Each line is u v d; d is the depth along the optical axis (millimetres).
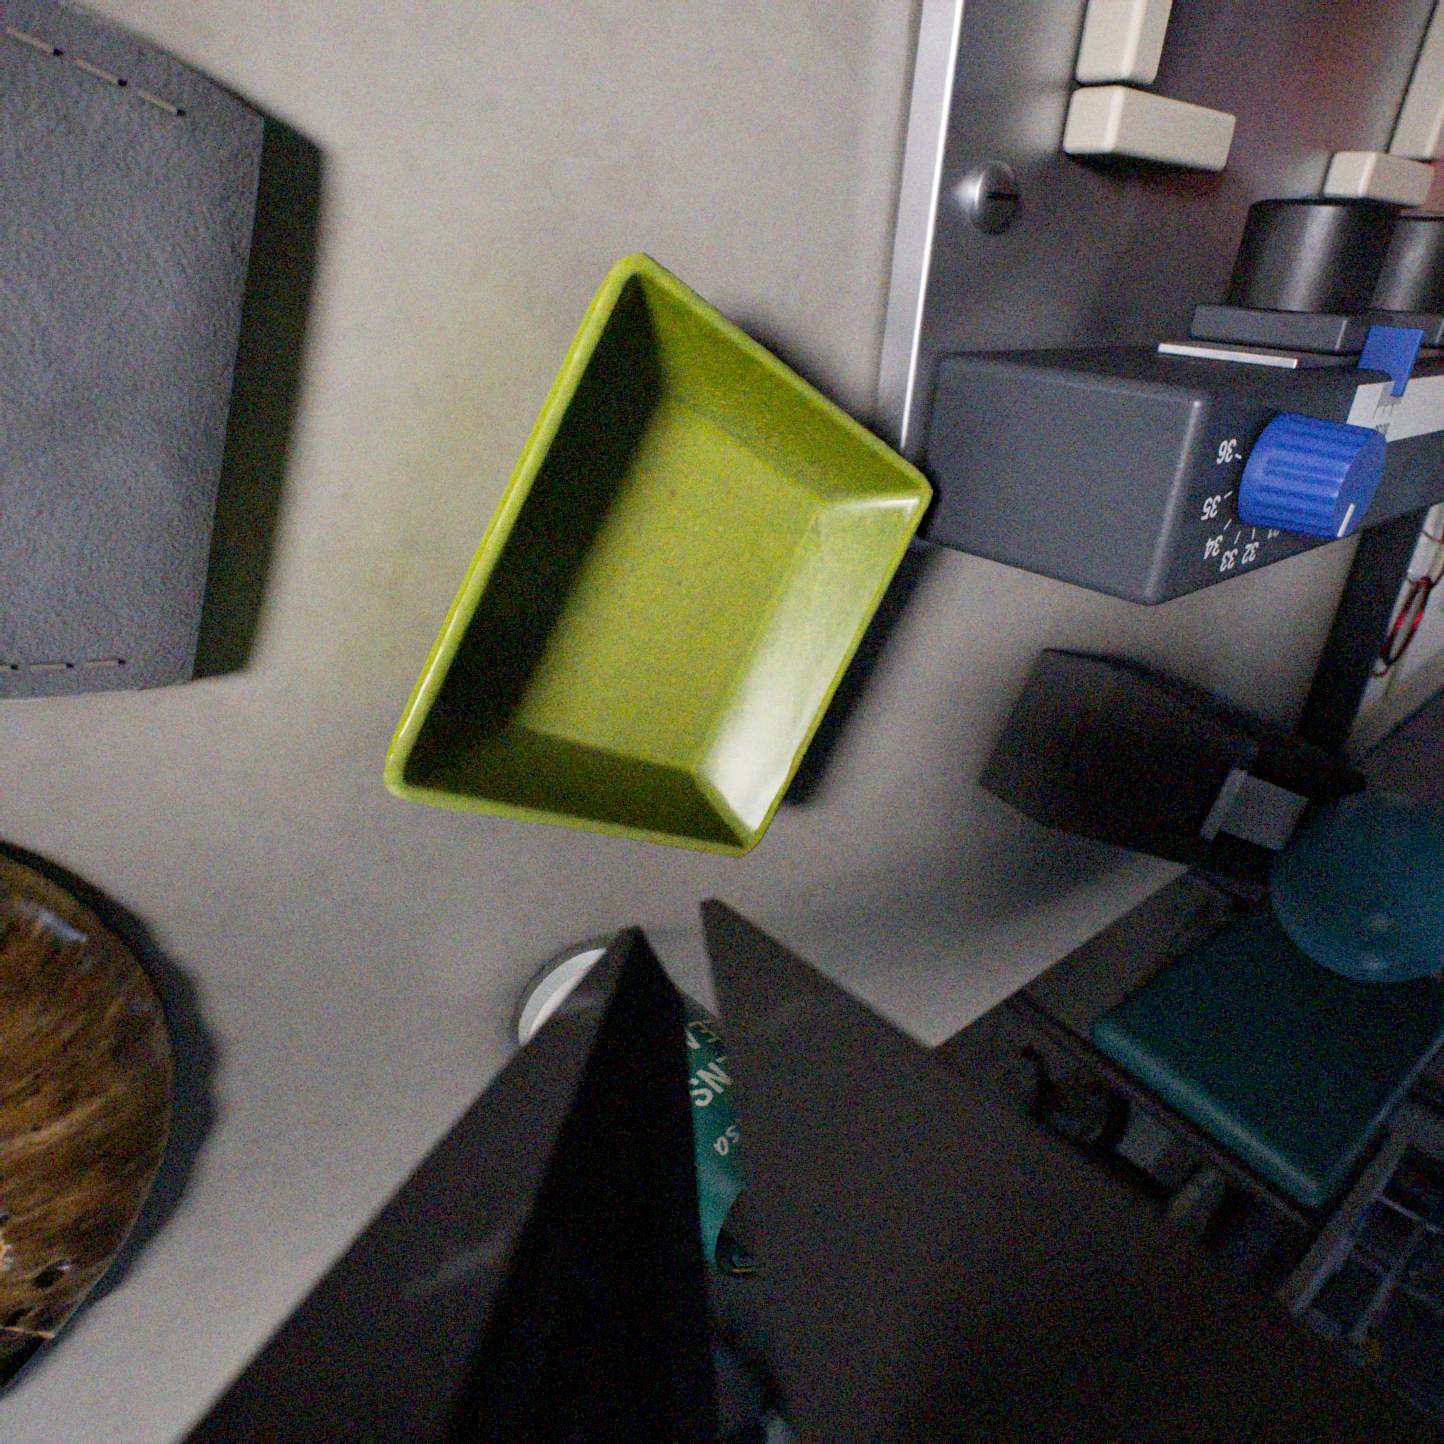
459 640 142
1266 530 201
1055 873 369
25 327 106
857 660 239
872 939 297
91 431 113
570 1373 54
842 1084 56
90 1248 153
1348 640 465
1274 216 212
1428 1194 7153
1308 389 189
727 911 82
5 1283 143
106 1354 175
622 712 188
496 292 147
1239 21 223
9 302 105
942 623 257
